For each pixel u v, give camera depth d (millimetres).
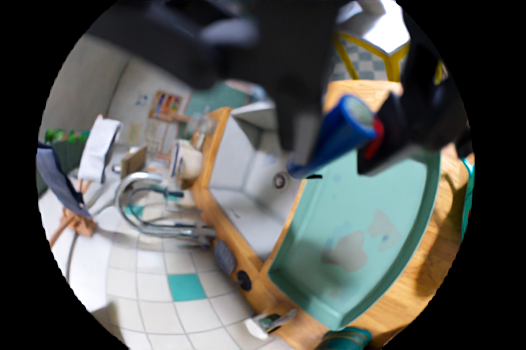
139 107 1368
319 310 119
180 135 1884
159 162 1363
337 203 175
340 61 975
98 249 162
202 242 413
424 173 72
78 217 136
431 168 60
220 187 771
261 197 715
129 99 1223
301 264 193
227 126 694
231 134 720
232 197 707
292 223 201
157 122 1615
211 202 591
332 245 163
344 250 145
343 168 178
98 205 314
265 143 772
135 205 489
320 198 200
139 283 176
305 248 197
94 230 203
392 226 100
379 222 117
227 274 337
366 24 106
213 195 655
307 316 137
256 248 355
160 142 1727
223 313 208
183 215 621
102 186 438
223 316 198
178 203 713
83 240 125
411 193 87
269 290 229
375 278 89
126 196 517
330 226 175
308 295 155
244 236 402
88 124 646
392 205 107
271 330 111
